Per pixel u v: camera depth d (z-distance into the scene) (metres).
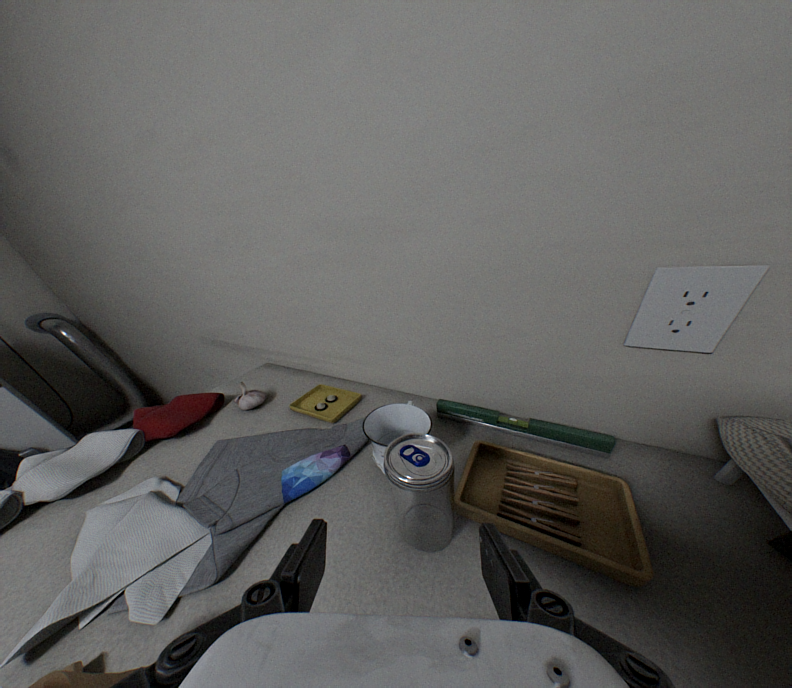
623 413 0.351
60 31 0.428
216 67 0.344
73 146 0.589
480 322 0.373
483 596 0.224
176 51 0.357
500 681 0.056
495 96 0.241
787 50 0.169
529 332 0.348
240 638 0.066
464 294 0.360
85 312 1.349
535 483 0.304
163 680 0.071
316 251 0.437
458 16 0.225
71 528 0.315
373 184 0.335
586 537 0.255
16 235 1.158
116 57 0.406
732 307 0.243
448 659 0.060
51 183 0.735
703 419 0.310
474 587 0.230
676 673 0.178
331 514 0.303
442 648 0.063
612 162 0.231
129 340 1.261
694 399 0.303
